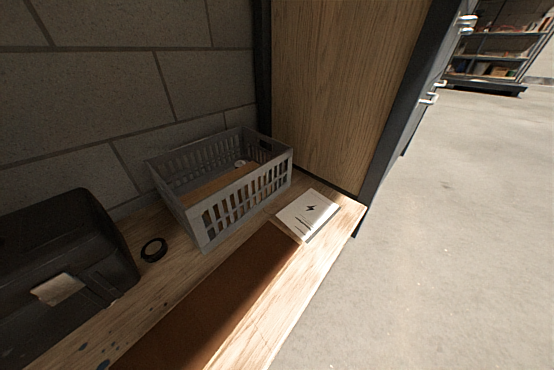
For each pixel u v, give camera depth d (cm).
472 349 47.2
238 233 53.1
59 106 41.0
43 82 38.1
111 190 55.0
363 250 69.5
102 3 39.9
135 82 49.3
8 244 28.9
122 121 50.5
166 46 51.3
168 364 29.9
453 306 55.0
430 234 76.0
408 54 42.9
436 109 229.9
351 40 49.9
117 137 51.1
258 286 39.7
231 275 41.5
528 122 195.5
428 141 151.2
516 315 53.4
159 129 58.4
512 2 377.8
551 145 149.3
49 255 27.8
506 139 157.5
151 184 63.3
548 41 369.8
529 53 386.1
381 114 52.2
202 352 31.1
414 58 38.9
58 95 40.3
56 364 31.1
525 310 54.5
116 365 29.7
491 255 68.8
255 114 87.5
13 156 39.0
